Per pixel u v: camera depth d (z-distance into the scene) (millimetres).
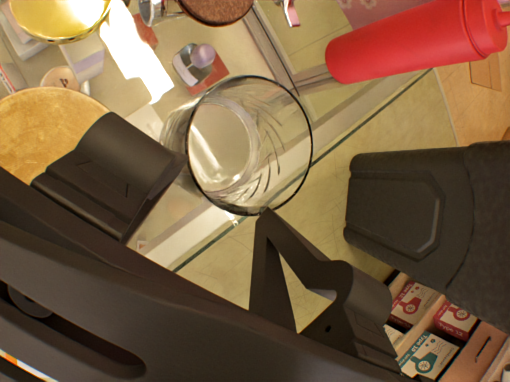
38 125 188
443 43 193
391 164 1249
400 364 1306
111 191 61
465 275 865
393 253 1215
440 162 1004
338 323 81
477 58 187
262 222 150
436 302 1408
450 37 186
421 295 1600
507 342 976
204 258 1273
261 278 126
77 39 194
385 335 85
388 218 1256
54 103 192
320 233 1512
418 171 1108
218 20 222
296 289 1492
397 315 1588
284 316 118
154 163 70
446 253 961
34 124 187
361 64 273
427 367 1214
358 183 1462
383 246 1279
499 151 775
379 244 1304
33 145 188
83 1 182
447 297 939
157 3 202
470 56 187
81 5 182
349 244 1606
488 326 1105
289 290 1475
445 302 1440
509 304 699
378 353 74
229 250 1316
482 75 2087
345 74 300
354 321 80
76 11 182
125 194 63
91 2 185
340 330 79
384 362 72
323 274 97
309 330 89
